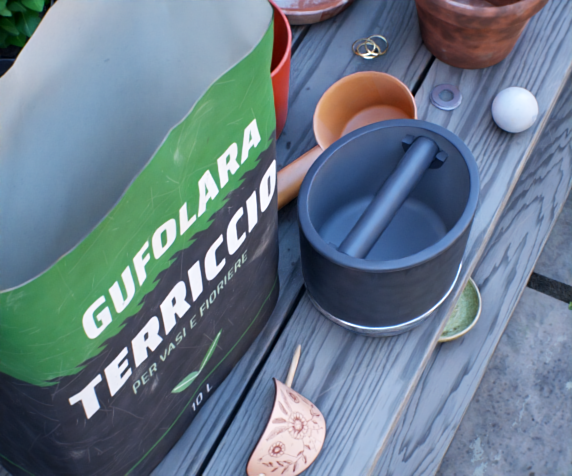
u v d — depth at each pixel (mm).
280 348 1092
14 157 865
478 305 1770
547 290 2079
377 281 1001
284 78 1120
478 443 1957
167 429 1006
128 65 927
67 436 880
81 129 926
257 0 828
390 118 1178
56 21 826
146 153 1023
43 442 894
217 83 783
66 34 844
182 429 1039
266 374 1081
